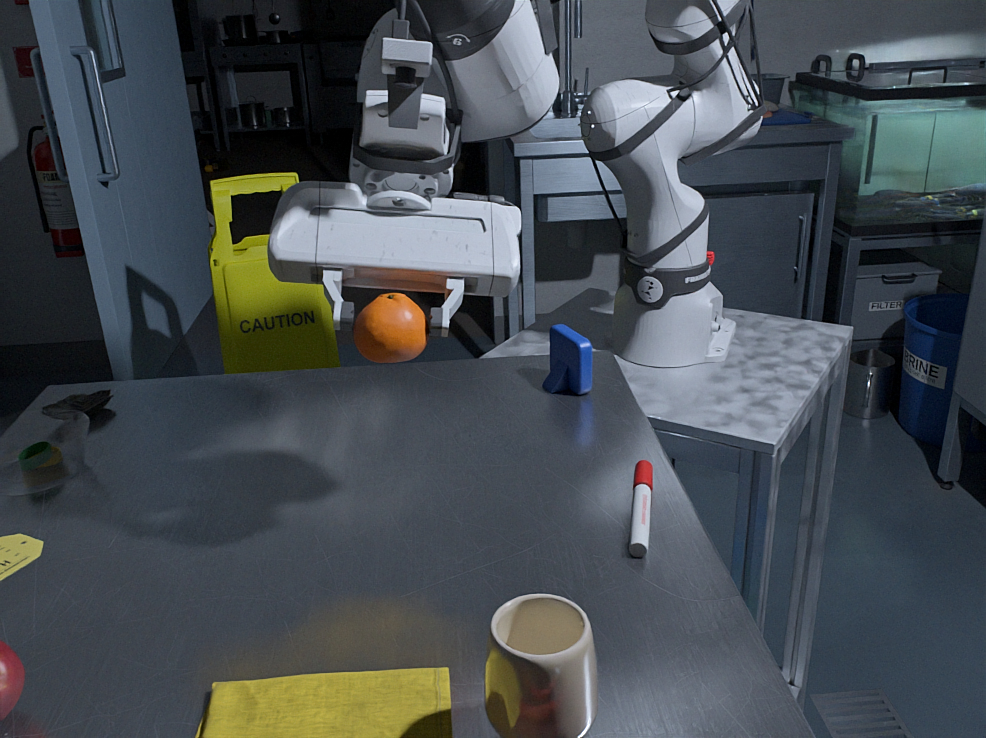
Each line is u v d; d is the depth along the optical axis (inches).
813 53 128.06
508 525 30.60
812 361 49.87
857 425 112.37
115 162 87.55
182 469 34.99
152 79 107.77
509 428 37.25
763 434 42.18
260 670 24.48
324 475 34.18
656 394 46.63
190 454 36.11
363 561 28.97
